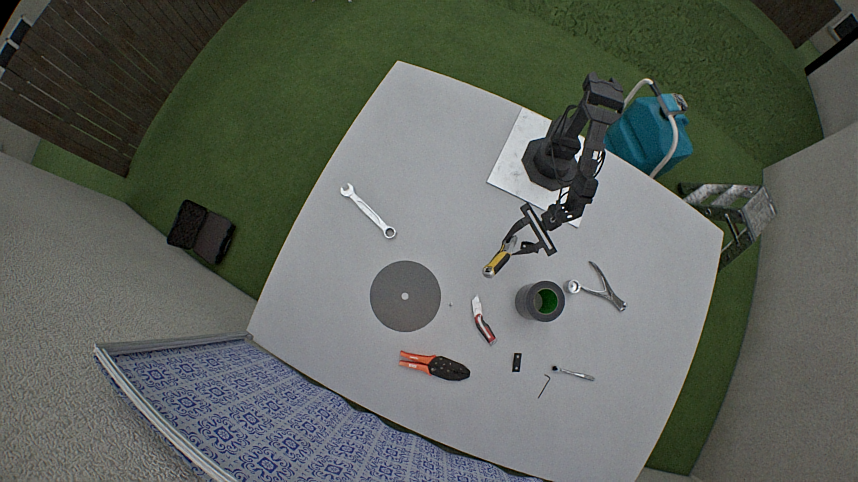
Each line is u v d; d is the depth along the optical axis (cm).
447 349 98.1
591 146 67.5
